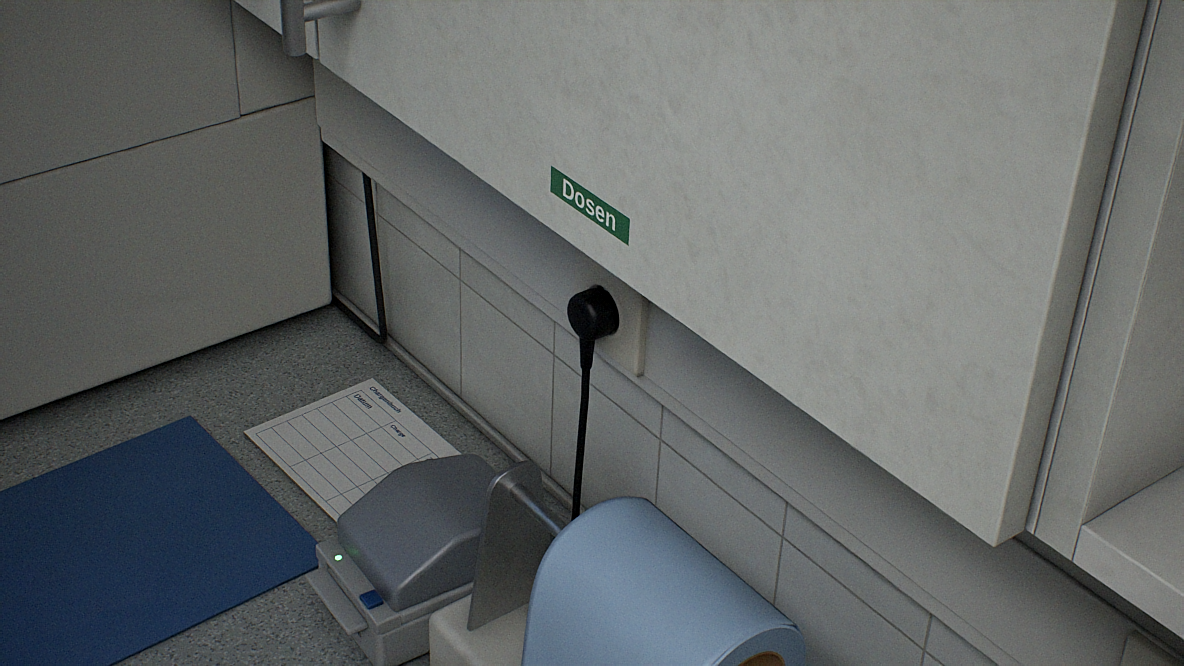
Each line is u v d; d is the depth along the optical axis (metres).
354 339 1.777
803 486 1.171
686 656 1.004
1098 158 0.541
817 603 1.302
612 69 0.722
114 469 1.578
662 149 0.711
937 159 0.584
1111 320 0.571
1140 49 0.527
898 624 1.229
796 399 0.691
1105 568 0.609
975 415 0.609
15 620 1.409
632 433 1.441
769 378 0.701
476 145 0.834
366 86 0.908
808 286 0.662
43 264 1.559
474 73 0.814
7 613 1.416
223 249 1.678
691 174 0.700
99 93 1.514
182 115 1.578
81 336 1.621
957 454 0.624
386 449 1.618
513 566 1.230
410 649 1.377
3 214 1.510
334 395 1.687
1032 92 0.541
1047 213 0.552
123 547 1.489
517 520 1.208
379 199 1.686
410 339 1.730
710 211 0.698
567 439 1.535
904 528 1.097
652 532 1.081
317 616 1.432
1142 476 0.626
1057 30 0.525
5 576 1.453
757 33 0.639
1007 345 0.585
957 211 0.584
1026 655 1.041
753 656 1.018
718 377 1.211
